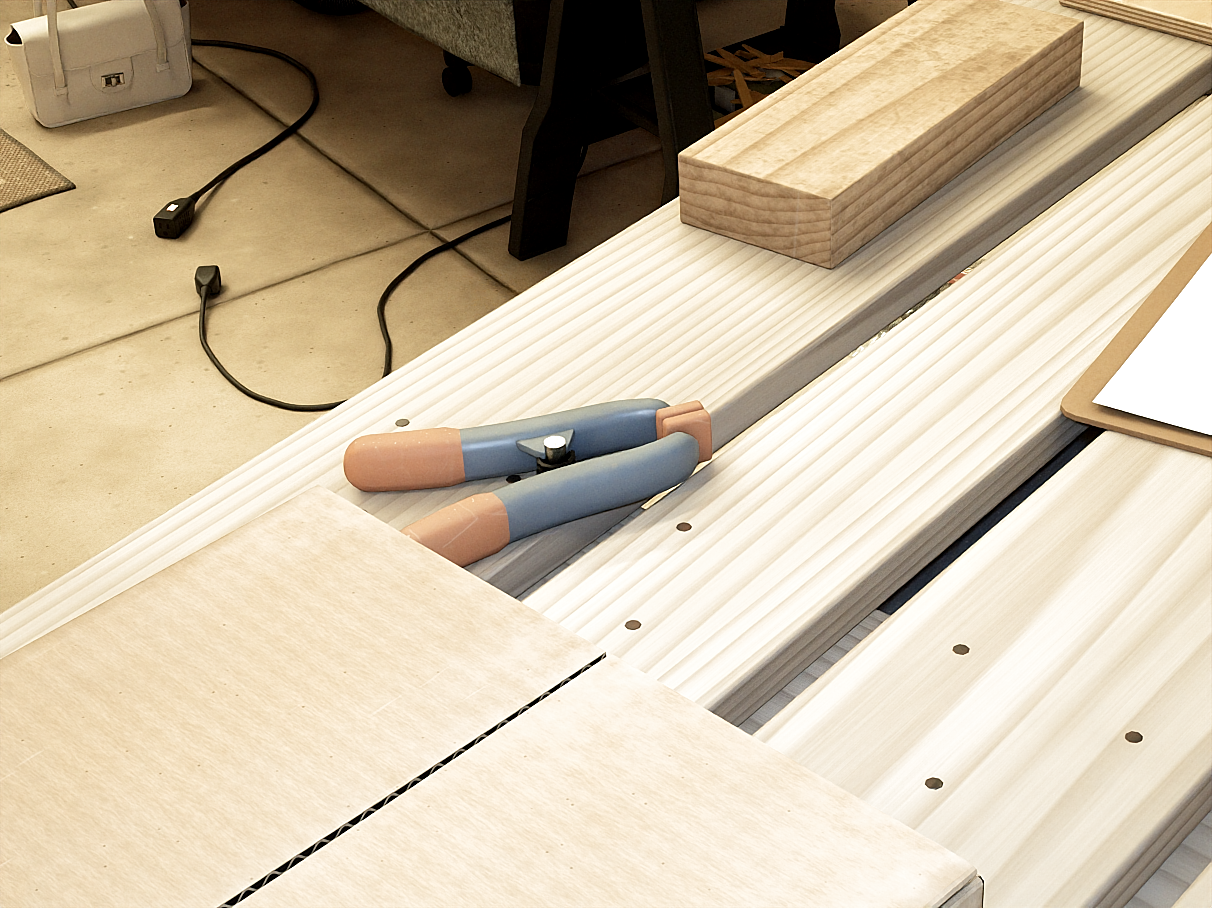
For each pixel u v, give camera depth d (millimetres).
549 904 572
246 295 3424
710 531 966
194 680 650
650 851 586
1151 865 815
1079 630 901
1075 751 844
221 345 3311
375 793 608
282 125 3884
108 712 640
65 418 3173
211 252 3537
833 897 569
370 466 989
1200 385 1029
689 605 926
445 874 583
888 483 988
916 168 1172
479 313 3348
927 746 850
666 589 935
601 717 628
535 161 3349
